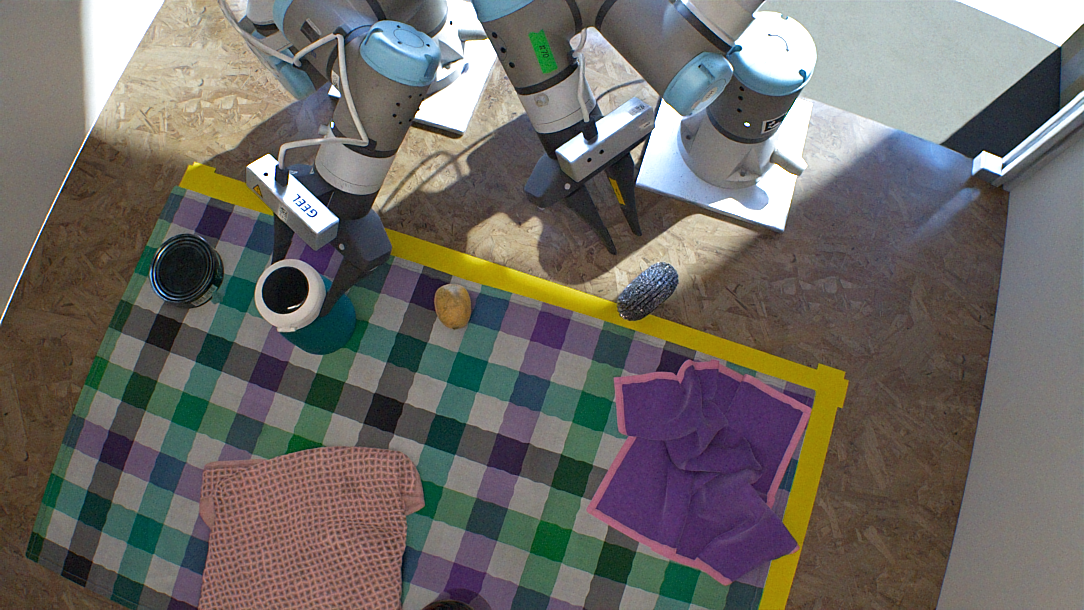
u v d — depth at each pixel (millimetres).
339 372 821
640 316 786
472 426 806
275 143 895
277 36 683
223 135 899
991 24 2013
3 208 788
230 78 921
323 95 912
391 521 770
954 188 883
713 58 588
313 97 912
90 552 764
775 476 790
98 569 759
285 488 776
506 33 602
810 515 781
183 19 947
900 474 792
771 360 826
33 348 827
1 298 826
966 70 1966
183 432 802
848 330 835
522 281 849
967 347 829
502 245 860
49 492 781
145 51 935
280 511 774
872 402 813
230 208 872
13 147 774
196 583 759
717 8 567
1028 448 683
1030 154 794
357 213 642
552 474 793
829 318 839
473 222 868
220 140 897
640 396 813
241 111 908
